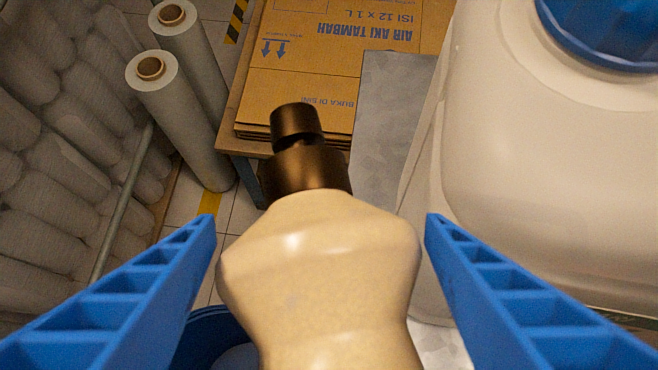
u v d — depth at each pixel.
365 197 0.380
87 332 0.072
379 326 0.113
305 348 0.108
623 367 0.072
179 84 0.828
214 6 1.573
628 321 0.183
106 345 0.071
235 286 0.114
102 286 0.089
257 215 1.227
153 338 0.083
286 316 0.109
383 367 0.107
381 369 0.106
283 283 0.107
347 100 0.828
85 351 0.071
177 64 0.816
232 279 0.114
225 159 1.151
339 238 0.108
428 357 0.324
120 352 0.069
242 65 0.950
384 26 0.905
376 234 0.112
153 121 1.003
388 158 0.395
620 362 0.072
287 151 0.137
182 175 1.286
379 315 0.113
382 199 0.379
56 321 0.078
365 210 0.119
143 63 0.818
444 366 0.321
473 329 0.091
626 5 0.103
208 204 1.243
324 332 0.108
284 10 0.931
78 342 0.071
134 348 0.075
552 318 0.086
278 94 0.838
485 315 0.085
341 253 0.106
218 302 1.128
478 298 0.089
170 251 0.107
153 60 0.822
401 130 0.408
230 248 0.119
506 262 0.099
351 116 0.813
